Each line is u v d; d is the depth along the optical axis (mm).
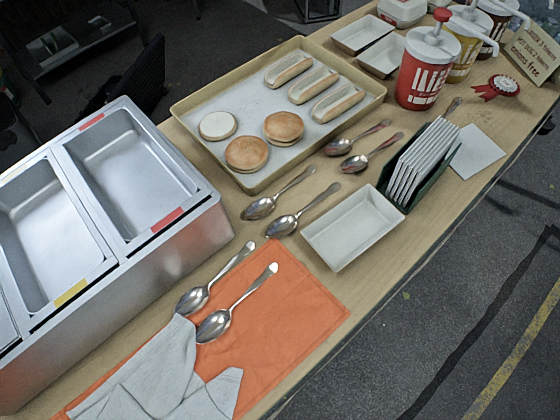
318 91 859
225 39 2334
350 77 904
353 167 763
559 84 889
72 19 2261
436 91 788
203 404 533
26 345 441
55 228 604
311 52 965
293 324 603
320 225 680
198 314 620
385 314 1354
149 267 533
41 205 632
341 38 996
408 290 1397
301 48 986
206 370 569
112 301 521
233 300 630
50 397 551
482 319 1315
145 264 520
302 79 864
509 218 1535
